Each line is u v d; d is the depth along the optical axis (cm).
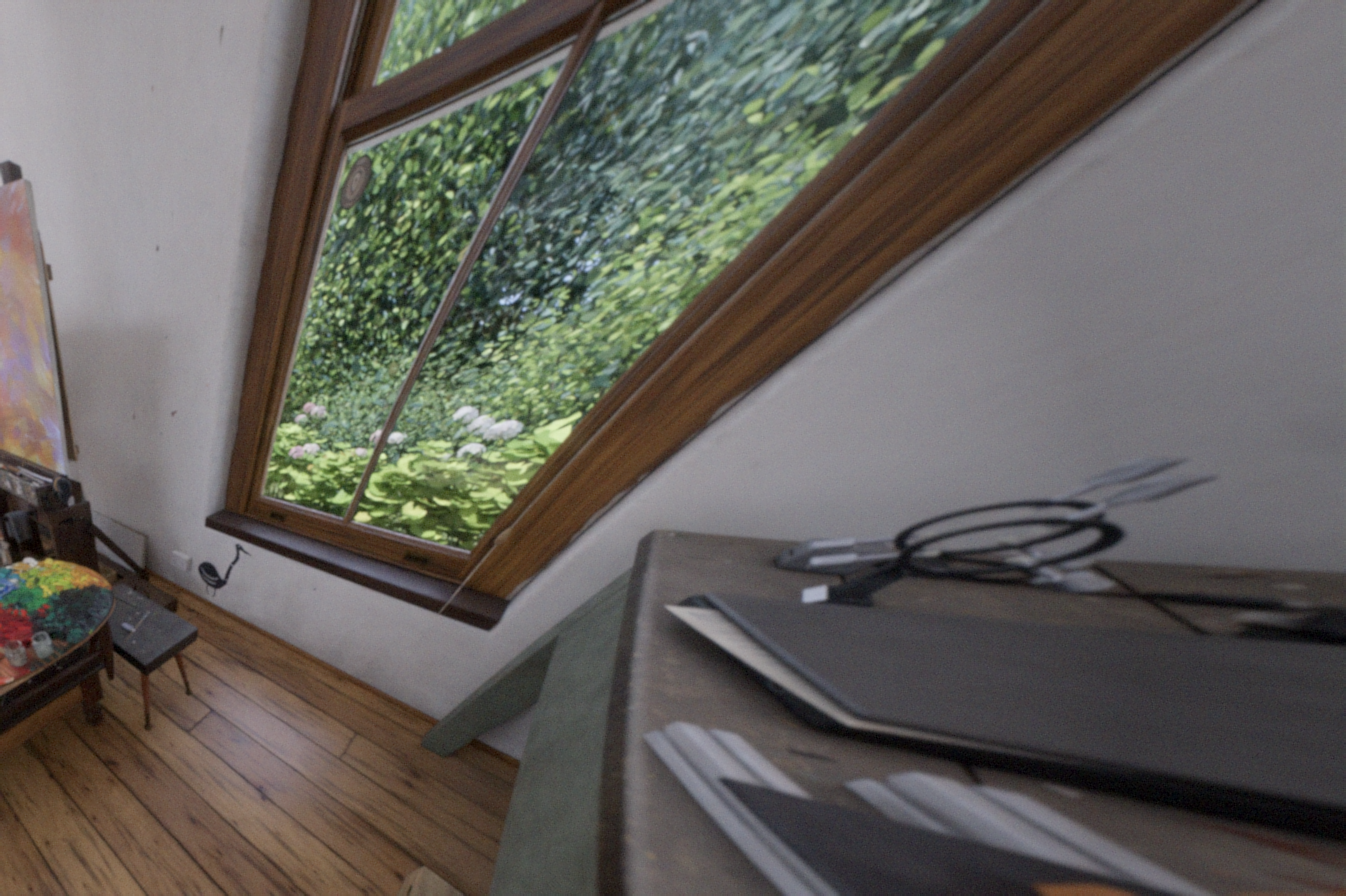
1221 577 58.0
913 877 28.6
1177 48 58.9
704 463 72.0
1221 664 43.5
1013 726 38.1
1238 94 53.3
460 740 111.1
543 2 74.9
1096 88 60.3
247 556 150.9
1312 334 55.8
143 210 115.9
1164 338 57.5
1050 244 57.4
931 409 63.0
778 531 71.9
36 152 134.2
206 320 116.2
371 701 136.4
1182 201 55.1
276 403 126.8
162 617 117.9
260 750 120.3
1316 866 34.9
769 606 50.6
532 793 50.6
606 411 83.9
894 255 66.4
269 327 115.5
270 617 159.2
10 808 105.6
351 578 122.8
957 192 64.0
